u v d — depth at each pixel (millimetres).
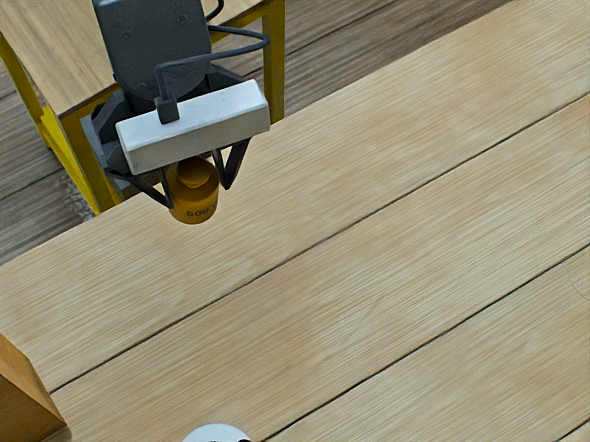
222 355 905
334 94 1020
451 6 2126
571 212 970
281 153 991
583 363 908
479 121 1010
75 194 1930
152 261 942
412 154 993
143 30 526
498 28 1057
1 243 1886
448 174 985
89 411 882
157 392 890
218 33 1297
